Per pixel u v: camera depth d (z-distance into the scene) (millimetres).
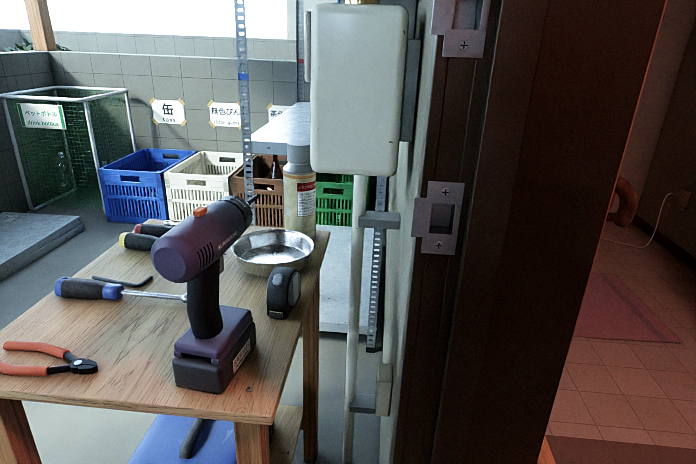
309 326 1082
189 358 557
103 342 647
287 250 912
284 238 930
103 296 736
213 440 896
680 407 1499
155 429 916
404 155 986
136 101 3028
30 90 2759
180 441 891
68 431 1327
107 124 2805
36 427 1336
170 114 3041
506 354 421
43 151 2967
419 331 420
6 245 2244
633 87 323
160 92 2990
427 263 392
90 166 3243
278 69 2866
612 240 2756
